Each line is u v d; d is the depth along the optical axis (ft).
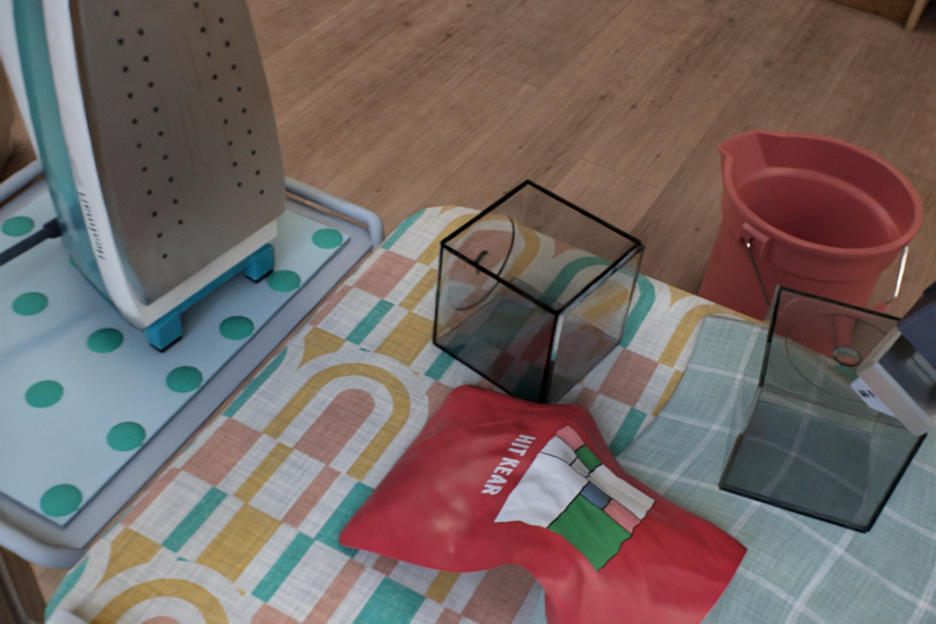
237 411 1.846
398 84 7.963
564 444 1.671
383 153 7.341
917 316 1.273
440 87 7.975
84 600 1.571
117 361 1.966
